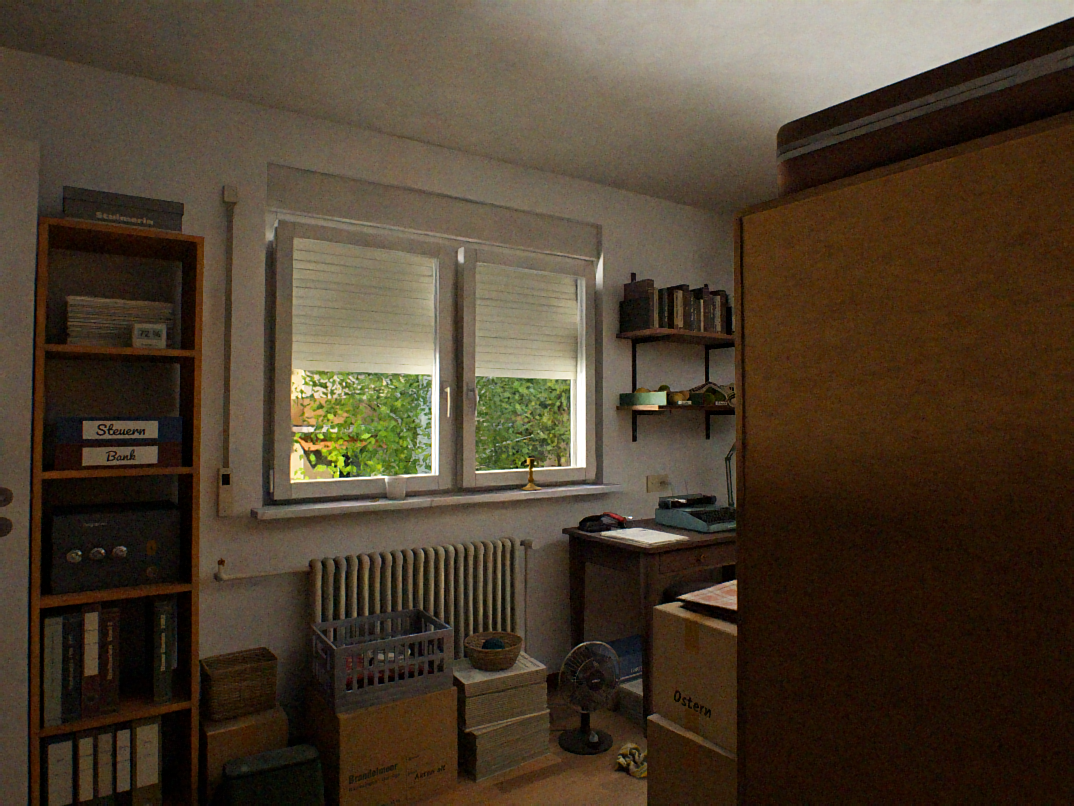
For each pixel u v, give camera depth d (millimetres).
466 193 3042
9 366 1812
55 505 2170
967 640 982
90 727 1914
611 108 2604
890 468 1083
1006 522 945
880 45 2138
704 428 3844
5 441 1802
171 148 2387
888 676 1077
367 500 2741
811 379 1202
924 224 1046
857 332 1133
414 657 2266
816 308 1197
